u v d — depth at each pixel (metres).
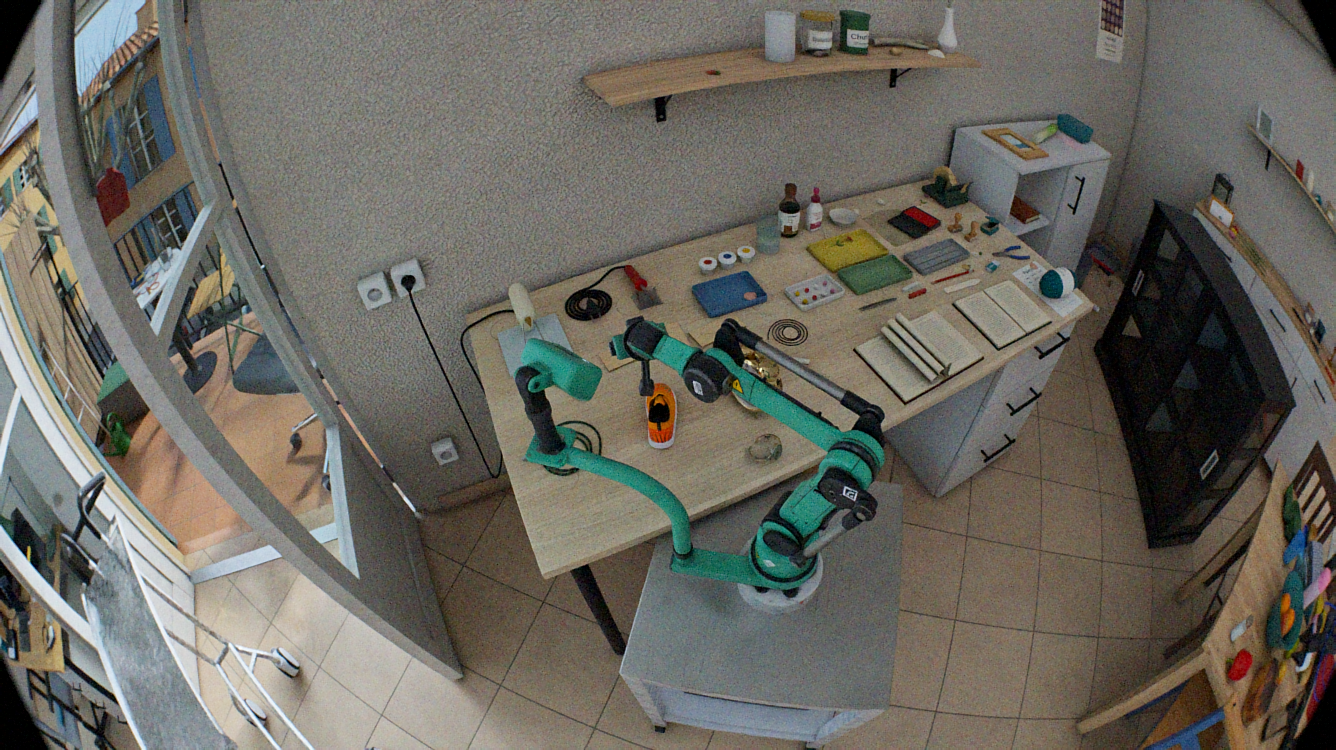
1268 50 0.633
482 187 1.208
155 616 0.606
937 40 1.293
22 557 0.359
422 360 1.442
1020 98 1.694
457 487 1.826
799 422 0.651
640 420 1.136
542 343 0.712
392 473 1.694
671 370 1.223
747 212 1.581
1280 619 0.403
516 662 1.486
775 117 1.398
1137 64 1.833
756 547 0.841
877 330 1.271
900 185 1.756
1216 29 1.045
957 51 1.446
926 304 1.325
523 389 0.681
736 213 1.567
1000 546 1.611
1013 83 1.627
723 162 1.435
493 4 0.930
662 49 1.154
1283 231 1.181
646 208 1.437
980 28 1.405
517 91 1.090
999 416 1.526
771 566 0.812
